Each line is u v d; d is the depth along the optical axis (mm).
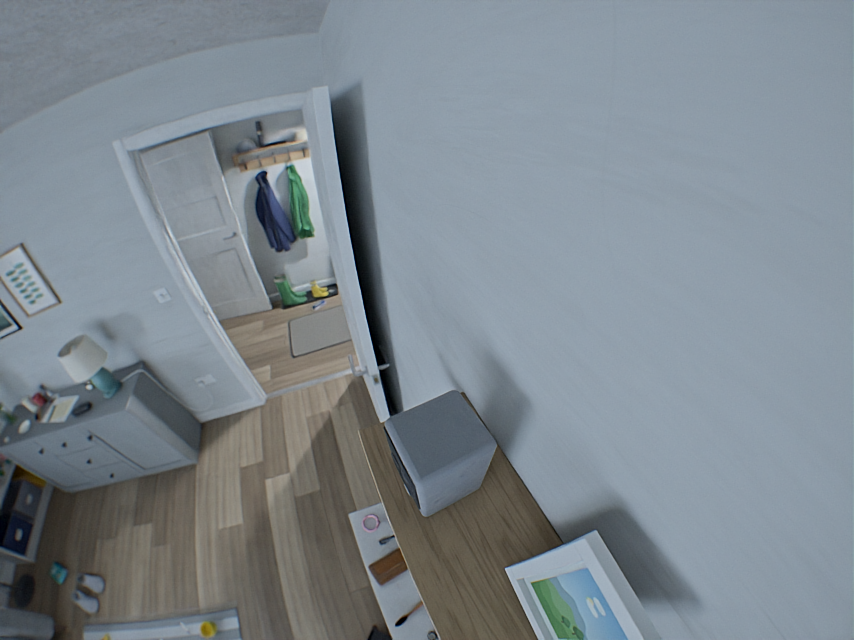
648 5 82
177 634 812
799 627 53
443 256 428
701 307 122
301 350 2618
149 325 1360
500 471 399
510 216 256
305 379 2361
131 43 455
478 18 186
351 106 705
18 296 794
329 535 1432
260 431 1952
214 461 1718
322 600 1139
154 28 438
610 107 131
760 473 97
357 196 973
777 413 89
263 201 2497
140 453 1368
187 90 840
